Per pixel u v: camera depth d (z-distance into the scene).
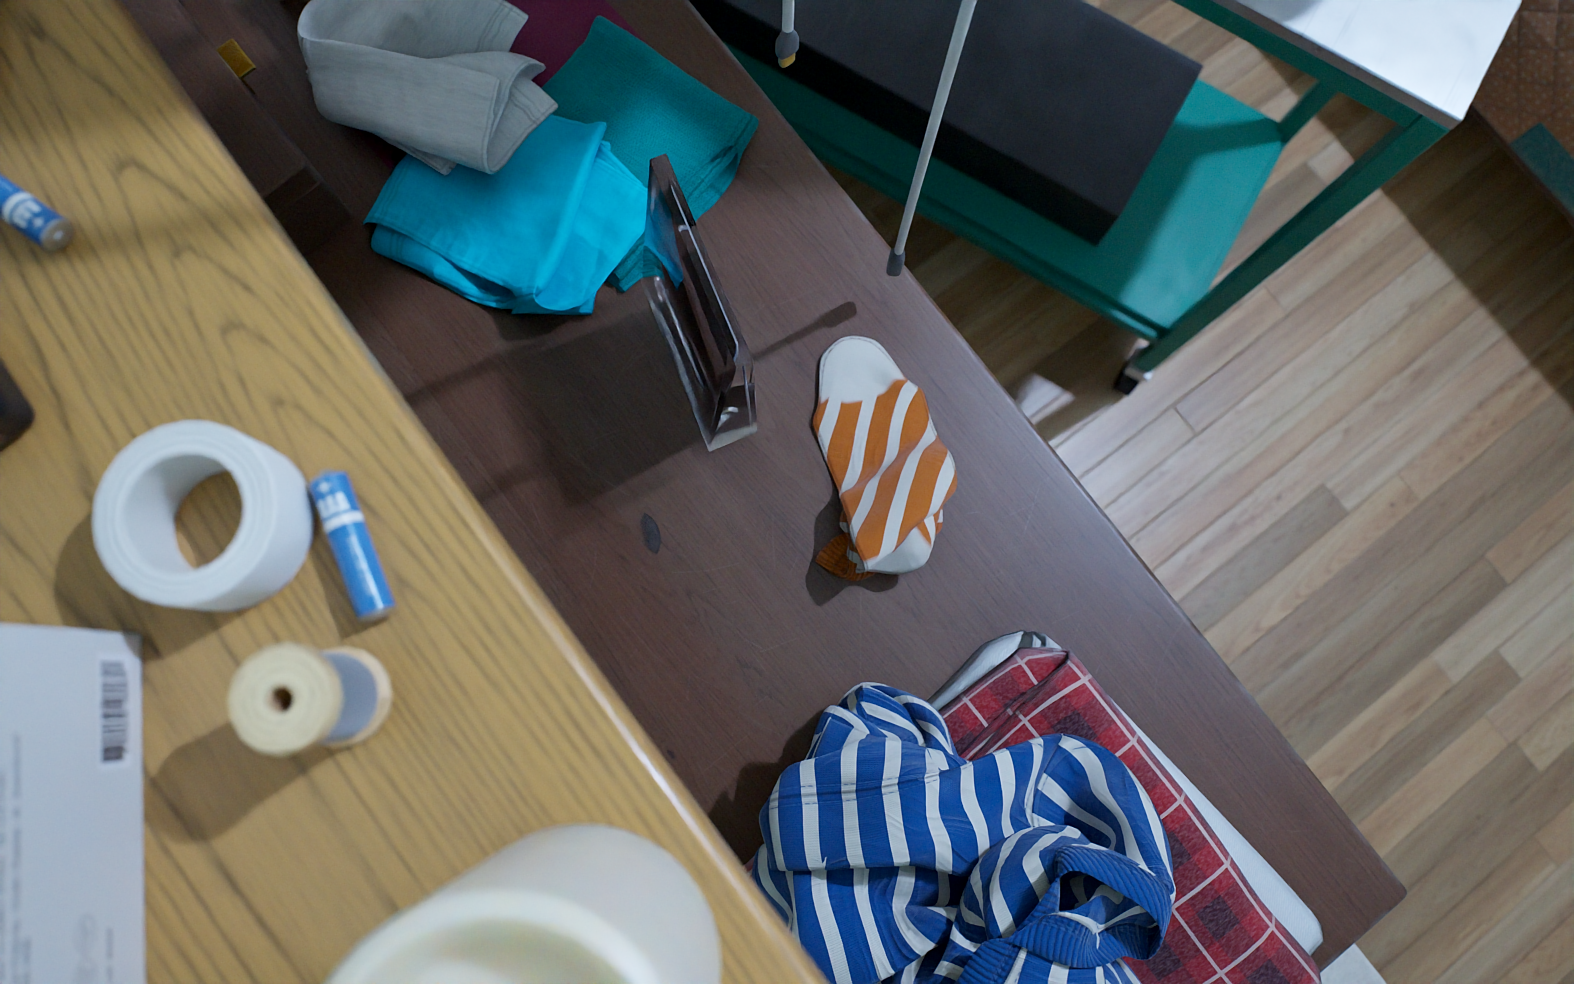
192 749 0.300
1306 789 0.738
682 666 0.741
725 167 0.799
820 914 0.593
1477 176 1.751
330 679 0.263
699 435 0.768
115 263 0.323
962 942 0.563
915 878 0.597
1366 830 1.574
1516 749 1.599
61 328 0.319
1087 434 1.662
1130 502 1.646
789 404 0.773
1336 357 1.693
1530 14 1.374
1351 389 1.685
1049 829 0.578
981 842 0.588
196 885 0.294
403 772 0.301
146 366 0.318
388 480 0.314
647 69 0.792
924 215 1.517
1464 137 1.762
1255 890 0.687
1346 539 1.645
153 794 0.298
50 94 0.331
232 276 0.323
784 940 0.298
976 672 0.729
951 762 0.623
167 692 0.302
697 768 0.730
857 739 0.628
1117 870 0.543
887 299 0.788
